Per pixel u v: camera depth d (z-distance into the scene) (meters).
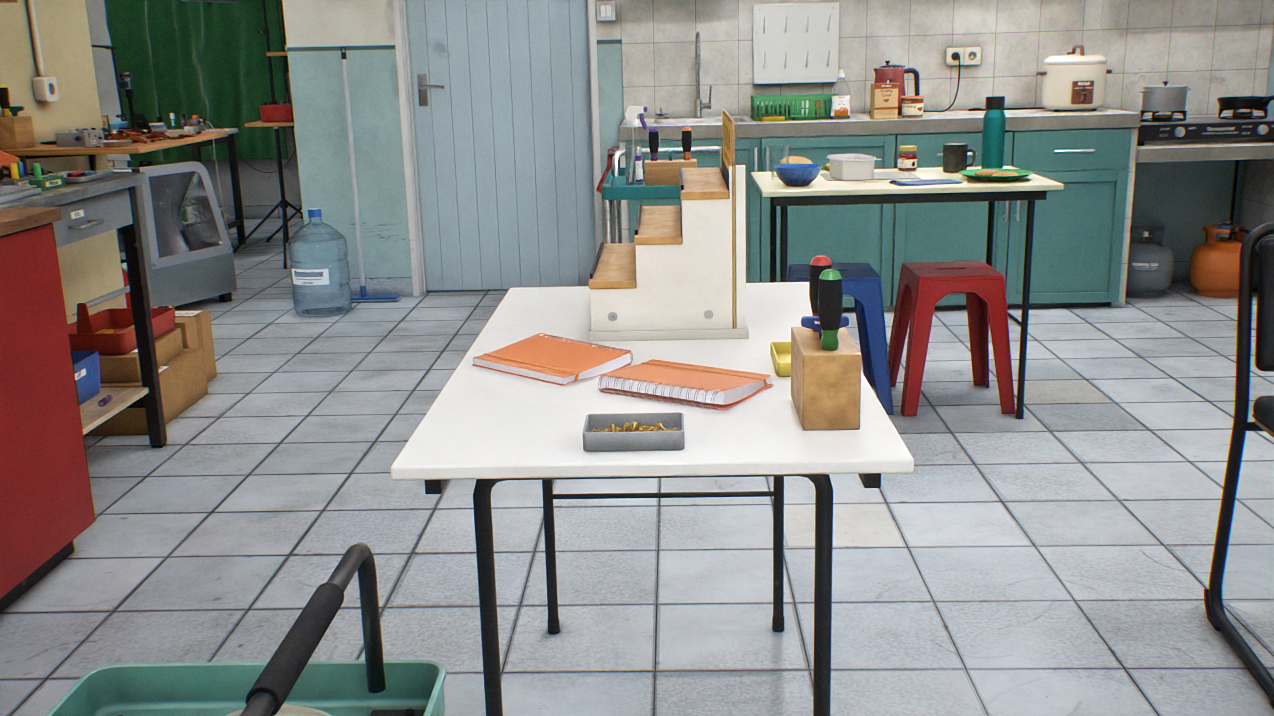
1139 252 5.691
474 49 6.013
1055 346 4.880
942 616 2.621
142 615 2.727
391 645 2.555
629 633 2.579
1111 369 4.523
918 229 5.472
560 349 1.880
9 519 2.692
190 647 2.573
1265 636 2.505
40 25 4.129
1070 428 3.855
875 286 3.981
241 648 2.561
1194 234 6.029
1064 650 2.464
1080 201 5.422
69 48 4.322
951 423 3.935
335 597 0.936
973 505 3.239
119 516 3.322
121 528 3.237
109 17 8.733
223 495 3.459
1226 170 5.950
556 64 6.020
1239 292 2.465
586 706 2.298
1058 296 5.521
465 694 2.352
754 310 2.214
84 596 2.833
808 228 5.485
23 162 3.651
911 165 4.200
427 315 5.764
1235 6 5.759
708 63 5.887
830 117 5.546
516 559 2.969
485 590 1.531
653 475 1.420
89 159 4.449
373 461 3.713
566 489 3.433
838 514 3.200
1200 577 2.781
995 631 2.549
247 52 8.780
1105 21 5.790
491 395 1.710
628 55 5.889
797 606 2.683
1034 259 5.490
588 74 6.027
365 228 6.138
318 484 3.526
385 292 6.216
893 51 5.850
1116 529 3.060
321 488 3.493
